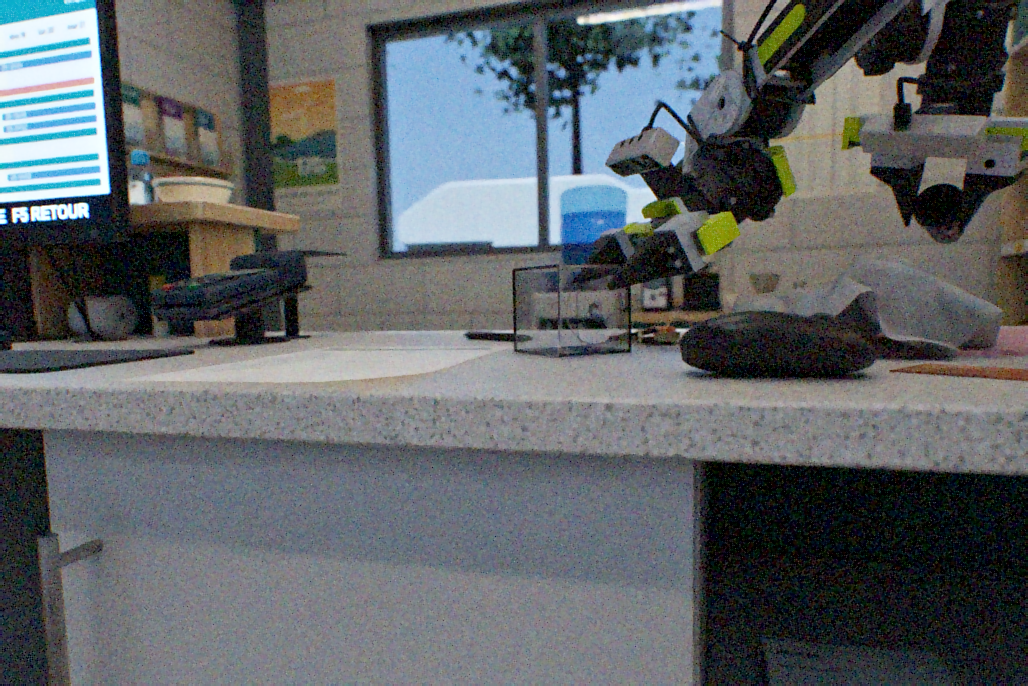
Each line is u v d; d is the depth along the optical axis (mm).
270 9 3279
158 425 432
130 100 2726
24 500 1251
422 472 420
